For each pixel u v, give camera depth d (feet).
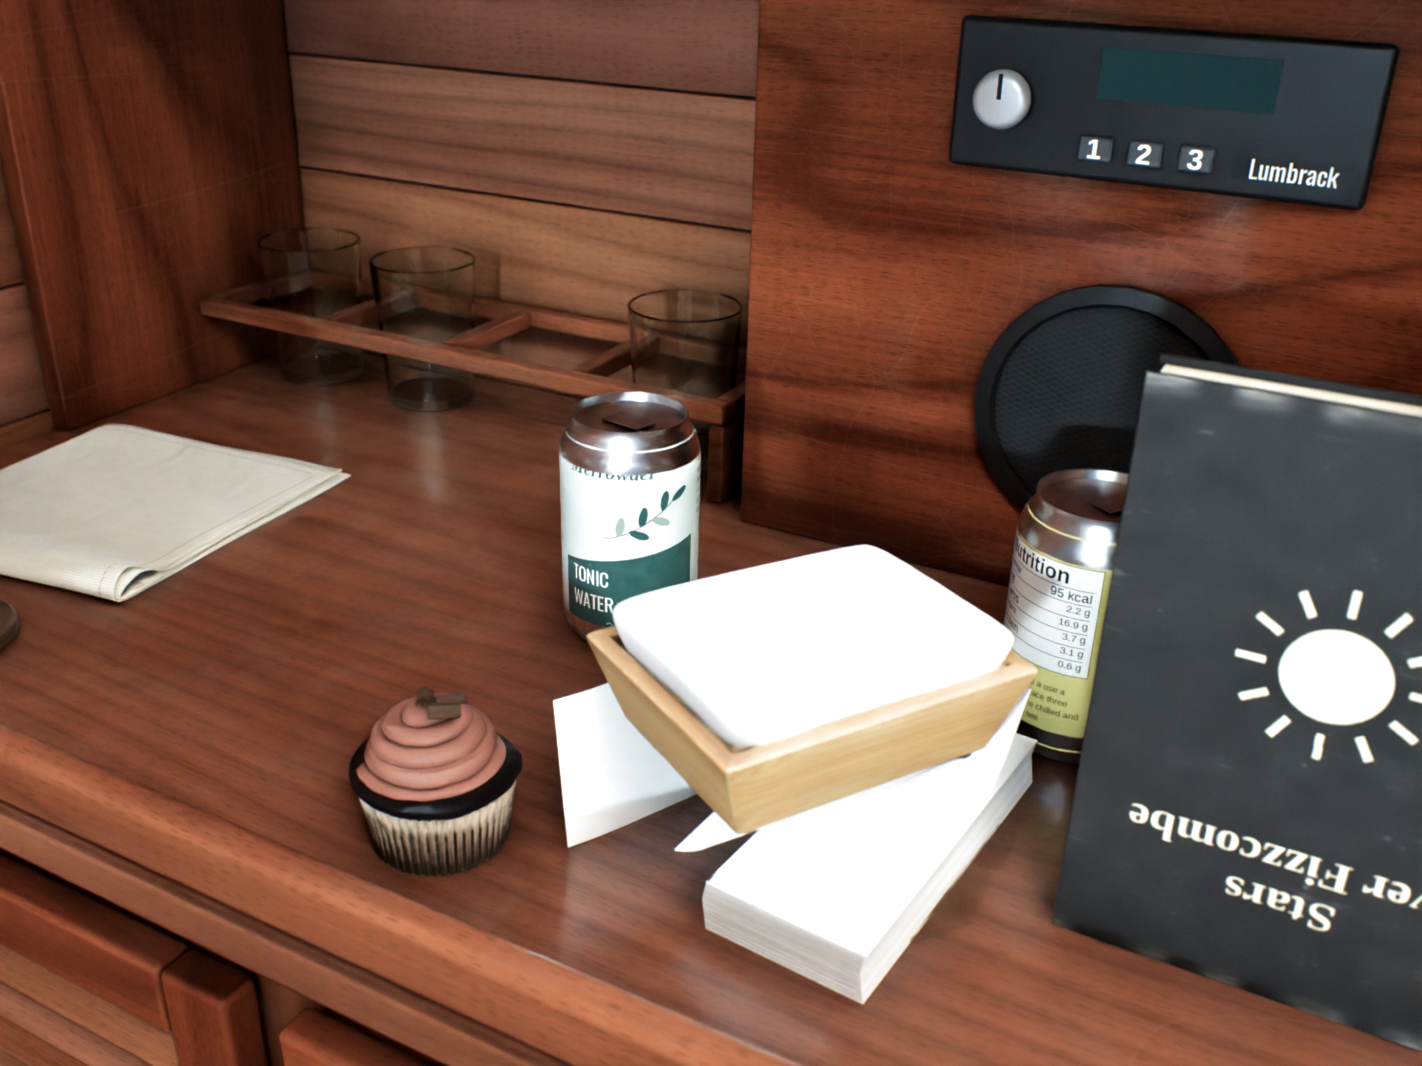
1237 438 1.317
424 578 2.414
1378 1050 1.470
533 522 2.634
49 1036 2.007
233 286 3.330
